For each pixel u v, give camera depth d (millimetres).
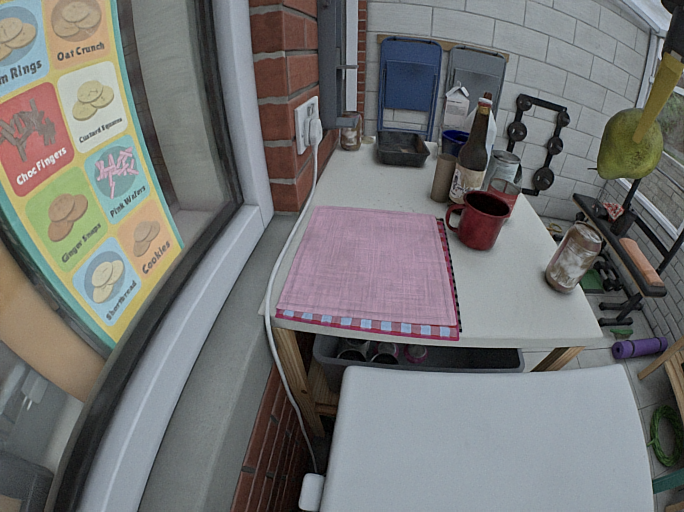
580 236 311
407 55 1520
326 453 899
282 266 424
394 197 586
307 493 241
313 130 463
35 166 134
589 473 188
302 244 458
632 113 142
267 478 411
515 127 1689
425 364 740
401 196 590
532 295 372
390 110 1859
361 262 425
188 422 237
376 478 239
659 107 103
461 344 339
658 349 948
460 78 1542
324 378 717
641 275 989
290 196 506
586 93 1376
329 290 382
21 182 122
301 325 356
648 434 651
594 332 306
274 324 366
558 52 1256
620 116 154
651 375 902
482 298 372
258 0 276
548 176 1895
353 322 343
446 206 562
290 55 367
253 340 326
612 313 1312
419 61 1534
